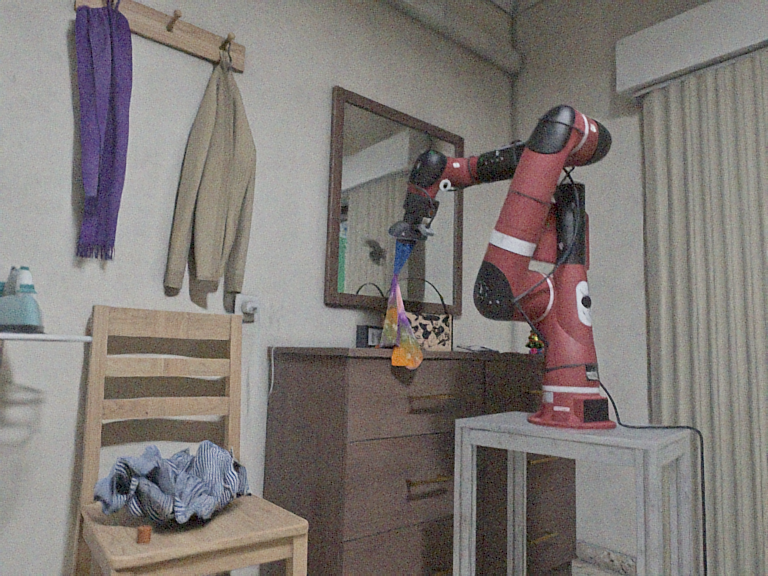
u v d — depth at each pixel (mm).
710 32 1942
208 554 1128
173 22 1617
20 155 1393
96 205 1435
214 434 1677
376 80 2207
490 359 1888
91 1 1508
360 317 2076
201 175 1618
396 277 1632
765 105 1821
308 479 1569
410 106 2325
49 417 1397
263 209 1837
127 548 1057
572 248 1352
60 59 1466
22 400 1362
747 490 1756
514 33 2845
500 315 1299
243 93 1816
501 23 2794
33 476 1367
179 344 1626
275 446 1726
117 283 1524
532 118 2709
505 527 1852
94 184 1423
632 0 2361
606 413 1303
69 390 1431
